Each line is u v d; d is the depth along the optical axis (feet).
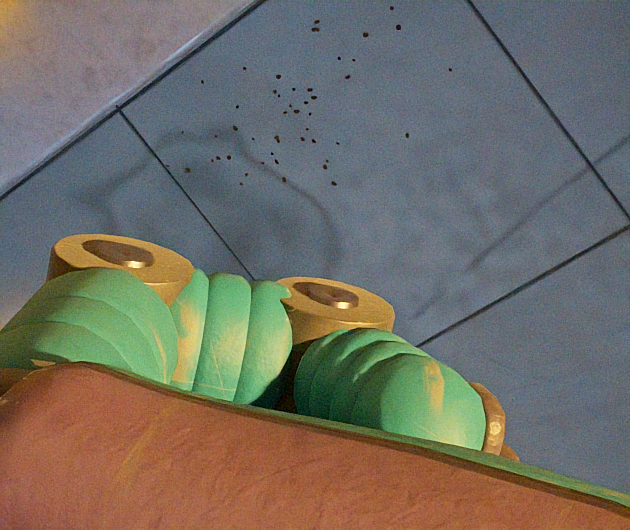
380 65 4.637
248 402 0.522
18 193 5.235
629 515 0.346
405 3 4.533
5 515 0.374
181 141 4.955
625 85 4.430
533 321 4.832
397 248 4.873
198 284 0.520
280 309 0.521
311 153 4.829
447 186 4.732
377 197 4.821
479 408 0.494
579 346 4.818
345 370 0.505
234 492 0.359
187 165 4.985
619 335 4.760
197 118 4.903
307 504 0.353
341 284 0.551
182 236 5.104
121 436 0.375
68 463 0.372
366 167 4.791
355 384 0.498
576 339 4.811
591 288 4.724
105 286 0.487
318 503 0.353
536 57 4.478
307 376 0.514
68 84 1.872
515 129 4.588
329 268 4.979
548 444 4.997
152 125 4.964
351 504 0.351
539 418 4.968
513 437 5.027
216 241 5.072
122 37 1.823
